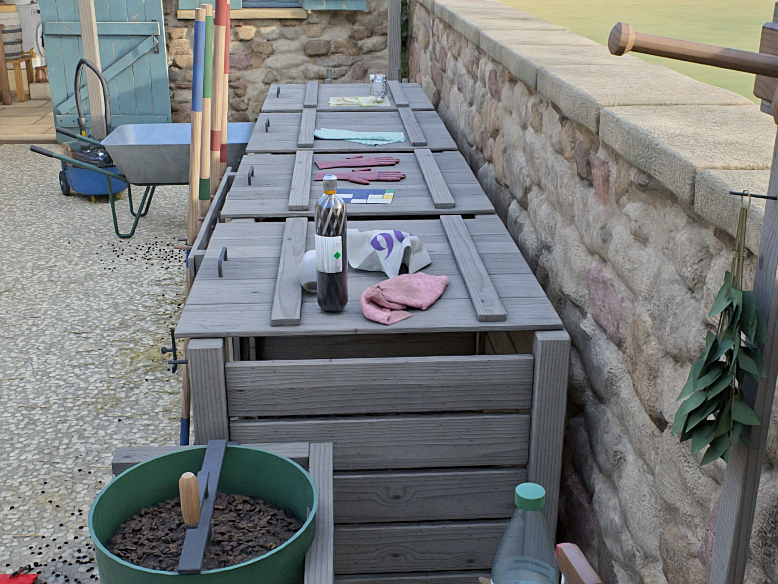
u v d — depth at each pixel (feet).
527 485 3.649
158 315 14.470
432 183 9.879
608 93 6.568
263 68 26.065
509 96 10.069
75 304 14.909
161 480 5.902
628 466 6.173
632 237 5.992
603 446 6.547
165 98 25.538
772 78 3.214
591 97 6.462
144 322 14.201
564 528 8.185
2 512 9.540
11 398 11.878
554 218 8.193
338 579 7.100
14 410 11.586
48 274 16.209
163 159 17.490
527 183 9.246
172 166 17.599
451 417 6.648
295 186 9.756
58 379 12.377
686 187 4.692
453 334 9.250
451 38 14.942
